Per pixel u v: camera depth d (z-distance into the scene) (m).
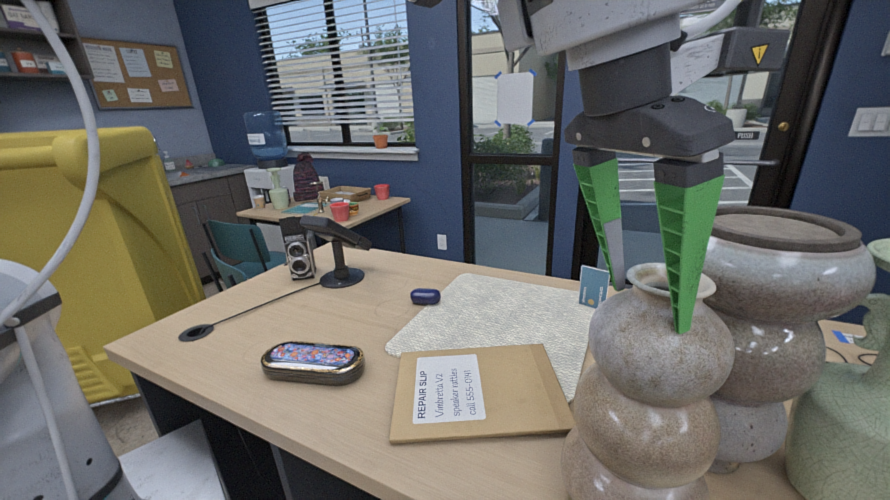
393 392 0.544
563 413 0.478
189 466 0.636
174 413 0.797
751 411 0.357
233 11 2.874
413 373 0.556
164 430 0.783
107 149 1.420
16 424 0.385
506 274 0.903
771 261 0.289
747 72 0.236
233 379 0.586
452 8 2.146
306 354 0.589
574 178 2.169
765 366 0.318
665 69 0.215
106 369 1.639
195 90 3.372
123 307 1.593
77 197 1.409
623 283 0.332
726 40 0.225
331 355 0.584
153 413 0.759
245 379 0.585
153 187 1.789
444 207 2.634
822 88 1.597
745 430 0.355
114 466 0.484
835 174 1.662
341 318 0.744
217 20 2.978
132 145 1.619
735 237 0.309
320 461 0.460
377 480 0.417
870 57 1.495
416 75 2.386
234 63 3.057
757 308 0.301
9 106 2.401
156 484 0.607
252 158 3.361
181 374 0.603
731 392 0.341
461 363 0.571
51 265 0.312
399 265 0.982
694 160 0.199
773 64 0.231
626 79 0.214
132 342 0.696
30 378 0.402
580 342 0.631
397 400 0.512
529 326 0.682
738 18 0.234
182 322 0.756
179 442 0.684
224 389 0.566
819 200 1.717
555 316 0.710
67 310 1.528
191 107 3.338
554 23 0.204
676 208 0.218
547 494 0.394
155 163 1.818
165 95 3.151
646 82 0.213
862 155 1.603
